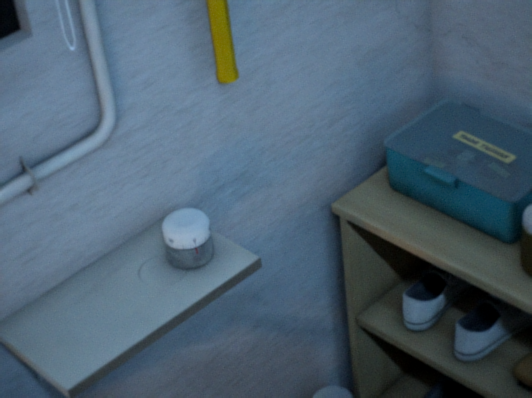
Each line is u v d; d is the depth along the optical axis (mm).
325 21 1696
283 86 1684
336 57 1745
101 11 1391
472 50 1849
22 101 1356
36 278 1478
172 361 1739
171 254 1503
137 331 1420
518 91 1818
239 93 1622
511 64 1800
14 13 1330
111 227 1542
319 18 1683
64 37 1365
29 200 1422
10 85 1335
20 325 1449
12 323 1453
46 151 1412
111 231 1545
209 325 1770
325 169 1830
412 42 1870
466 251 1667
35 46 1339
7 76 1327
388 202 1781
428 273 1902
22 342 1422
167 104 1531
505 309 1812
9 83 1333
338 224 1912
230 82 1527
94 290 1492
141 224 1581
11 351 1494
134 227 1573
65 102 1405
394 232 1720
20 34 1338
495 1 1759
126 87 1467
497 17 1772
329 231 1901
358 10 1740
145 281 1497
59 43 1363
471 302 1922
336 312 2007
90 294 1486
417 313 1853
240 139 1661
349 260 1848
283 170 1757
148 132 1525
